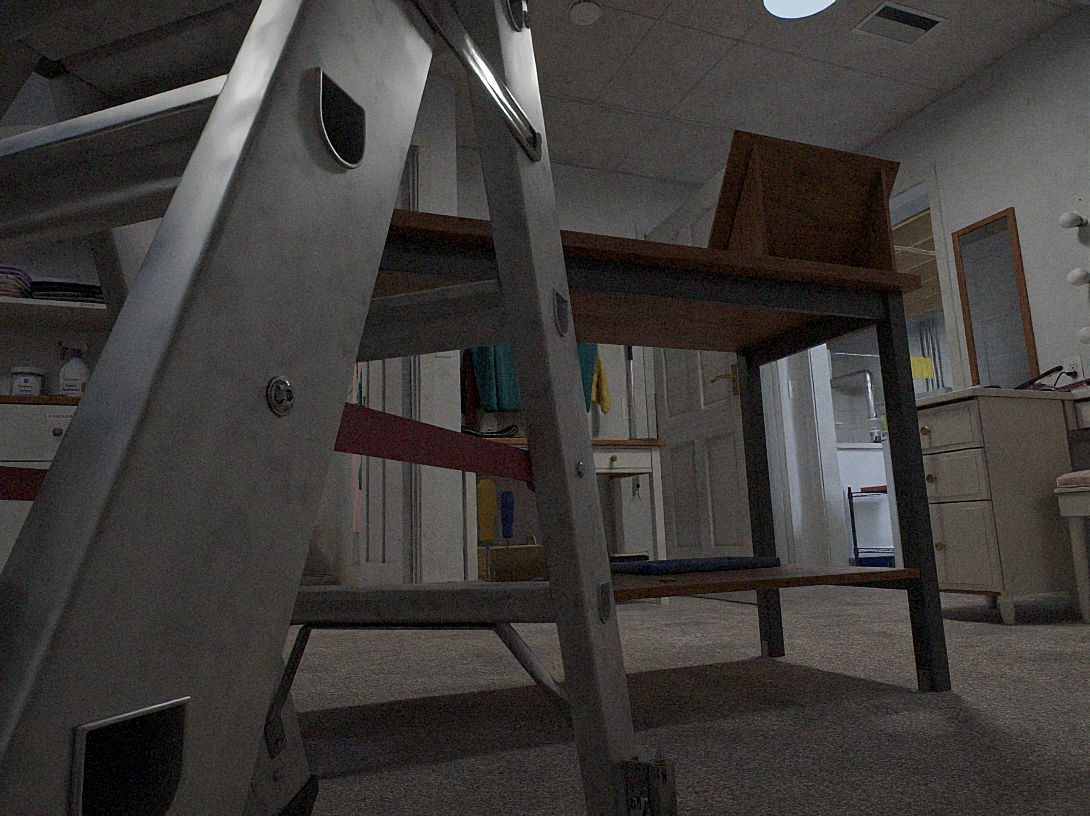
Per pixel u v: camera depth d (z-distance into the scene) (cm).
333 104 33.6
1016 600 302.1
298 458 27.7
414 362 313.5
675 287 141.2
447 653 219.7
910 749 110.1
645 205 435.5
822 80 350.0
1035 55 324.1
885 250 161.5
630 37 314.4
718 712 136.7
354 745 123.9
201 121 32.0
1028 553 240.3
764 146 152.5
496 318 61.5
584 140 395.3
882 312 160.1
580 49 320.9
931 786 94.5
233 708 23.5
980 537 239.7
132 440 20.9
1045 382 315.9
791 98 363.8
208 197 25.8
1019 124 330.0
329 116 34.5
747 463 203.2
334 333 30.6
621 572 174.6
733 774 102.0
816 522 440.7
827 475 438.0
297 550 27.1
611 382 406.5
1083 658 174.8
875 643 208.1
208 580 23.0
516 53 56.9
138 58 62.9
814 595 356.8
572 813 90.0
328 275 30.6
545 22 303.2
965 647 196.0
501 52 53.7
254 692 24.4
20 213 36.7
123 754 22.0
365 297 33.1
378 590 66.9
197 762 22.0
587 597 61.3
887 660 181.8
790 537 434.2
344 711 149.2
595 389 396.9
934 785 94.8
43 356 257.4
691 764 107.0
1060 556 245.6
